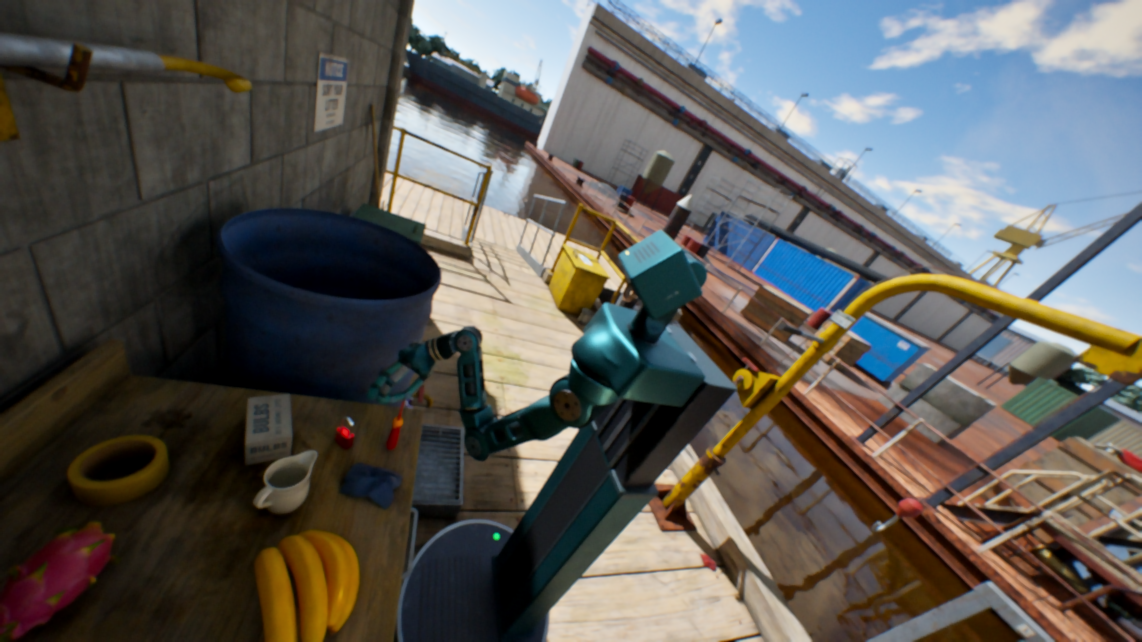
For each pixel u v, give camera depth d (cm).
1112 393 432.9
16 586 40.3
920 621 131.3
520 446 209.0
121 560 49.9
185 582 50.7
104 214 63.4
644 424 72.4
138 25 60.5
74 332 62.8
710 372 65.4
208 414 70.6
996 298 112.7
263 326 84.4
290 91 118.3
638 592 166.0
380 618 56.4
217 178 92.0
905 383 930.9
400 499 72.7
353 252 129.9
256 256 106.4
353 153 213.7
